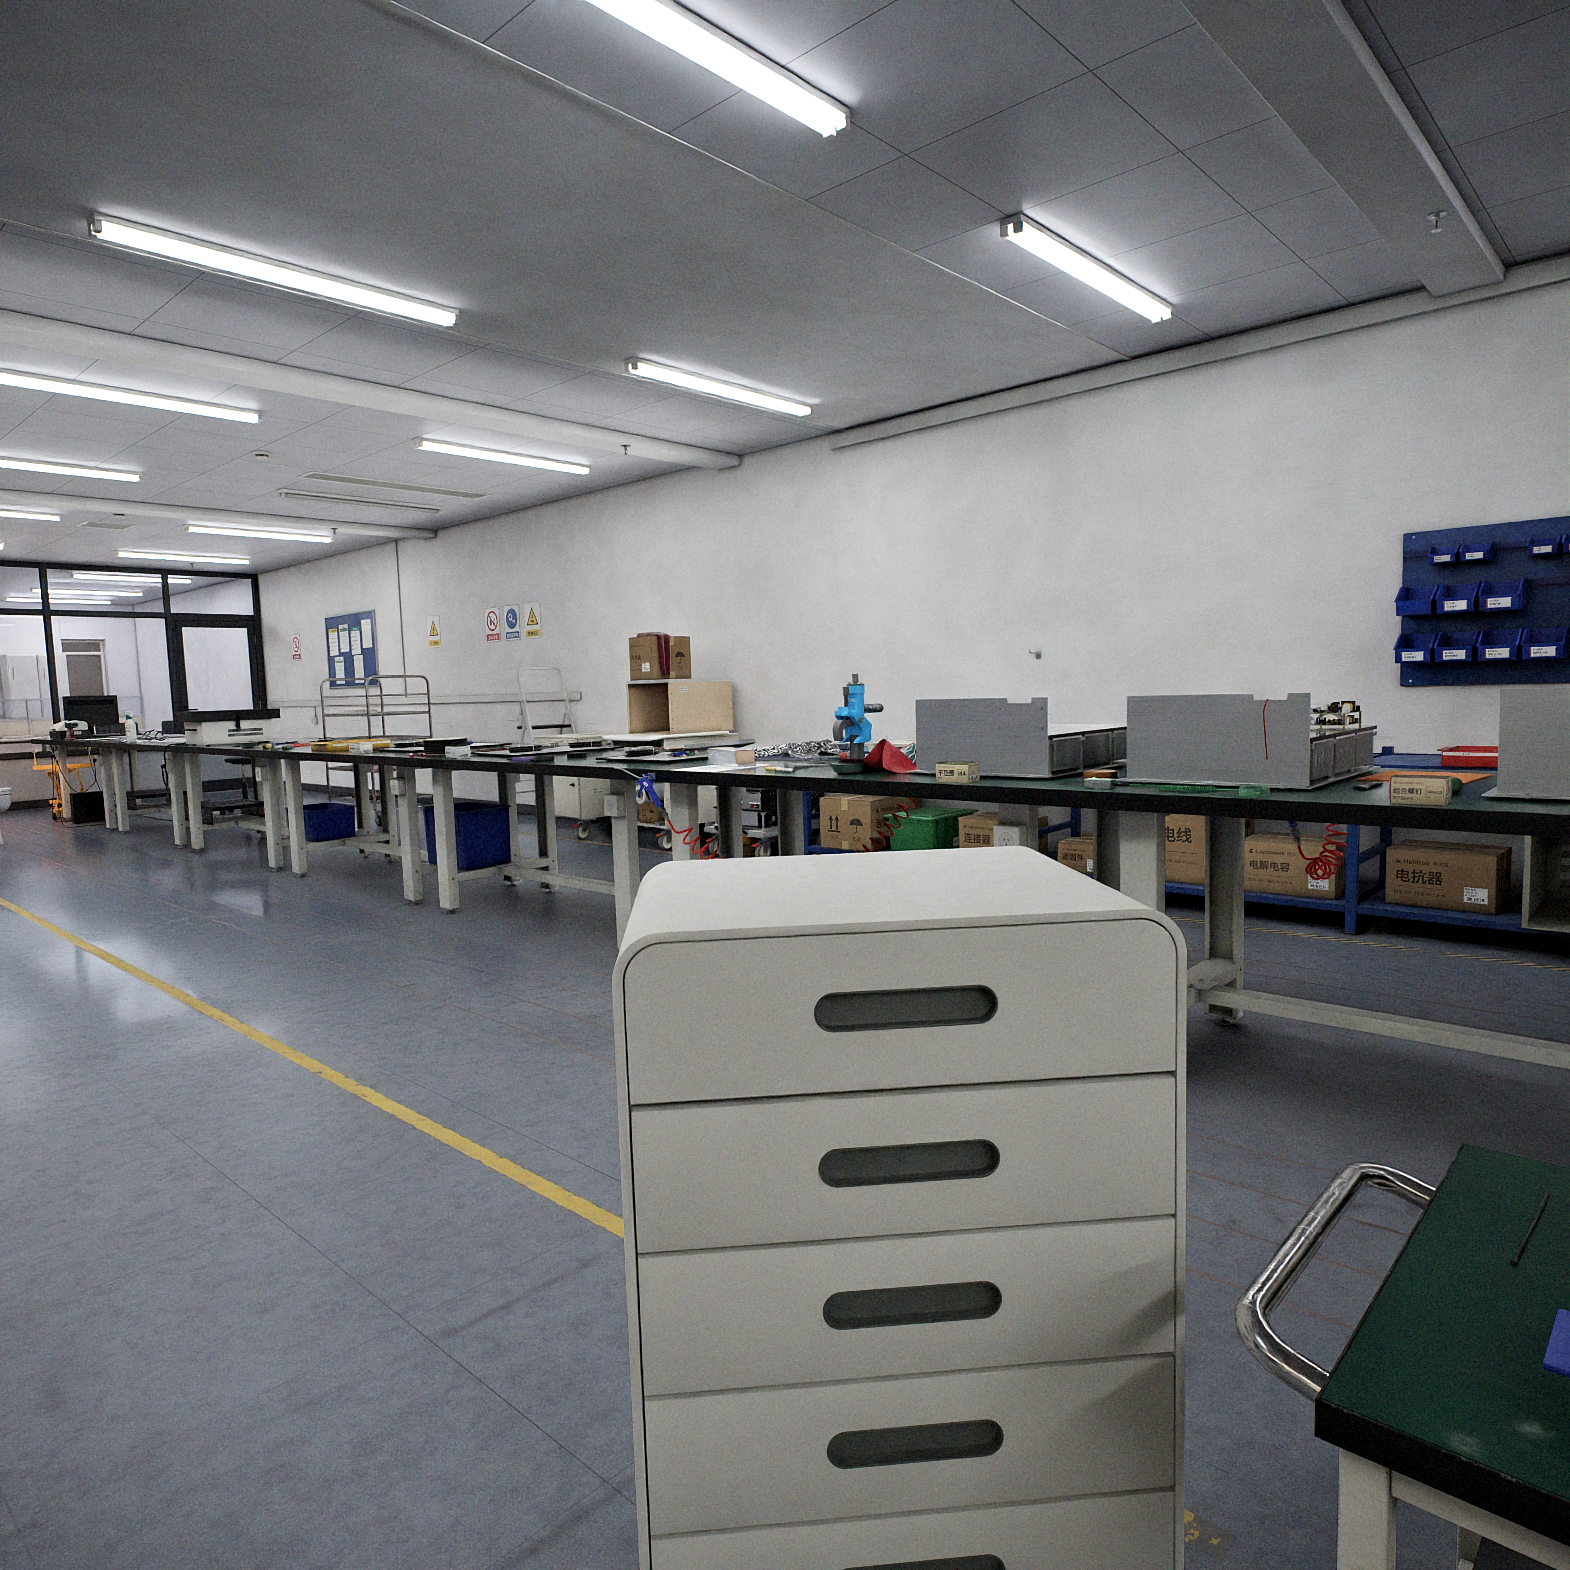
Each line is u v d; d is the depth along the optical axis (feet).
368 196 10.819
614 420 20.109
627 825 13.608
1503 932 13.742
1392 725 15.157
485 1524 4.475
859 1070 3.054
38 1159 8.239
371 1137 8.454
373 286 13.189
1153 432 17.145
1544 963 12.275
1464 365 14.184
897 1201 3.100
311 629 39.536
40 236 11.497
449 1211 7.200
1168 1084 3.137
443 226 11.565
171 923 16.960
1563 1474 2.048
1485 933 13.720
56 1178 7.896
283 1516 4.554
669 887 3.630
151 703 53.092
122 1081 9.893
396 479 24.916
